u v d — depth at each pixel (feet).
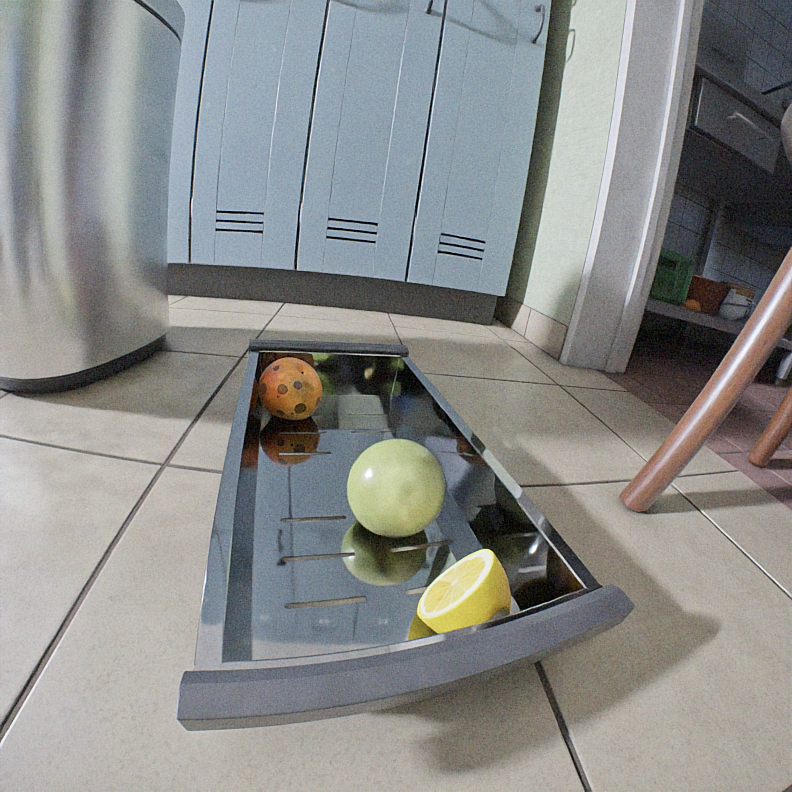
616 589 0.522
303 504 0.958
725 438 1.700
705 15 2.007
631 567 0.820
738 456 1.493
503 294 3.239
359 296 3.294
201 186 2.609
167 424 1.198
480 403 1.757
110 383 1.392
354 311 3.255
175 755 0.353
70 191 1.003
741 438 1.724
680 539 0.919
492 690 0.525
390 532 0.813
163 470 0.979
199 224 2.733
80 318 1.198
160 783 0.313
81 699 0.379
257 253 2.893
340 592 0.711
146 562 0.672
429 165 2.736
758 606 0.649
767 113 2.066
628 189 2.098
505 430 1.524
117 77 0.993
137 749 0.344
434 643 0.438
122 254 1.328
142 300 1.531
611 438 1.558
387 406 1.592
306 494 0.999
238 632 0.490
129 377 1.476
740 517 1.017
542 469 1.266
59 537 0.653
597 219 2.231
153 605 0.583
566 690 0.518
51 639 0.447
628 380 2.510
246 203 2.717
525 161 2.766
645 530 0.964
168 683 0.452
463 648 0.423
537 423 1.624
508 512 0.811
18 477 0.773
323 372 1.578
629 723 0.443
